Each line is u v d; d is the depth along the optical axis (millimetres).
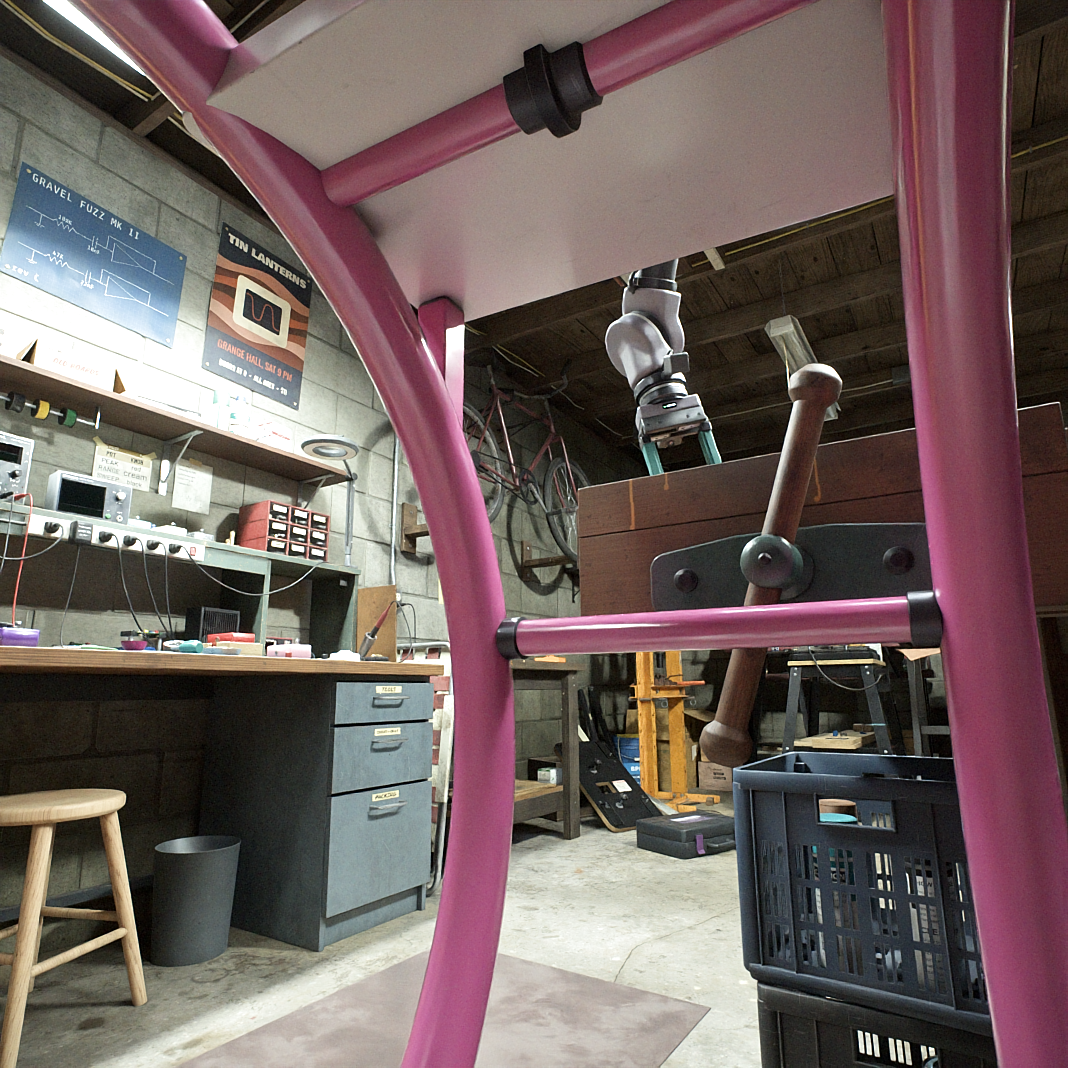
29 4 1978
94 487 1817
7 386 1800
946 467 363
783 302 3133
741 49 322
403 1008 1446
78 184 2076
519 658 521
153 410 1974
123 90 2258
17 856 1749
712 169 398
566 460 3796
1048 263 3225
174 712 2139
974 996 866
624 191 415
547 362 4203
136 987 1477
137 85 2240
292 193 391
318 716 1911
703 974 1614
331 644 2527
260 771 2006
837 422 4980
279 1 1849
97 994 1531
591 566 673
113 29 319
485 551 518
